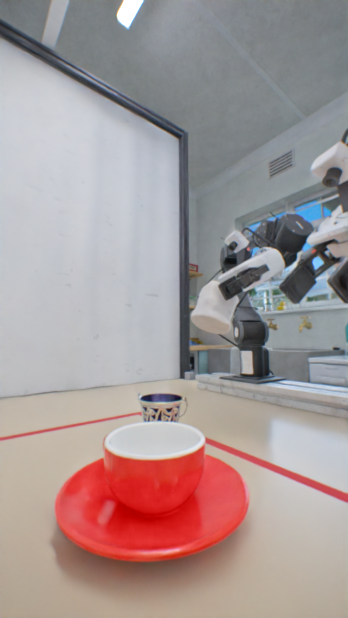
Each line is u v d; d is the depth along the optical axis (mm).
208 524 197
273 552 188
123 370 911
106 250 933
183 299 1065
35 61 848
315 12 1375
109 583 164
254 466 316
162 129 1116
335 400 522
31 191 800
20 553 187
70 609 148
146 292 1014
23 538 201
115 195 974
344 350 1776
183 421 492
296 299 315
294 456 343
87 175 909
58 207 850
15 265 757
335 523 217
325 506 240
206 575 169
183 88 1789
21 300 755
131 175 1013
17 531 209
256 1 1330
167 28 1445
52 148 853
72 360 823
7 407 599
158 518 211
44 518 224
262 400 649
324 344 1875
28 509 236
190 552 164
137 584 163
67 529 181
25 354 748
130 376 927
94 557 184
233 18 1400
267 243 555
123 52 1565
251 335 727
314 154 2034
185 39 1498
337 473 299
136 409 579
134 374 945
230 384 731
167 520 209
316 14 1384
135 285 980
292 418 510
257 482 280
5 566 177
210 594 157
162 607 149
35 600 153
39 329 781
